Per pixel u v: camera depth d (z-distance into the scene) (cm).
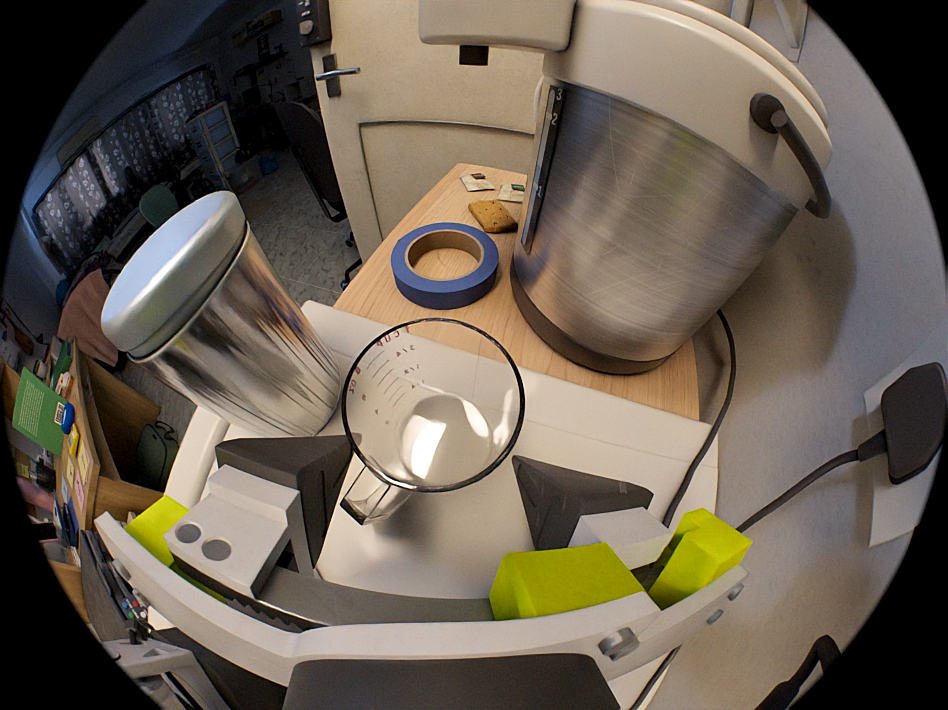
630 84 7.0
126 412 60.7
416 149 53.0
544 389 18.9
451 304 26.3
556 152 13.4
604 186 11.9
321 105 44.6
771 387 14.6
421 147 52.3
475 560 13.1
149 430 70.1
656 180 9.7
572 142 11.9
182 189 189.0
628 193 11.2
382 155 56.0
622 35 5.3
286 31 136.8
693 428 17.4
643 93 6.9
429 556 13.1
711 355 25.1
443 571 12.6
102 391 44.6
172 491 11.9
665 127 7.5
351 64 35.1
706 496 14.5
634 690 6.4
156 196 80.9
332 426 16.7
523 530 14.1
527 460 10.9
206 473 14.3
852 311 6.1
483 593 12.0
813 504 6.2
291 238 155.6
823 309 9.3
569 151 12.4
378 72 37.0
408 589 11.8
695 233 10.4
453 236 30.1
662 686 6.8
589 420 17.8
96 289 52.5
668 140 7.9
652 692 5.7
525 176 43.4
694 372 24.6
